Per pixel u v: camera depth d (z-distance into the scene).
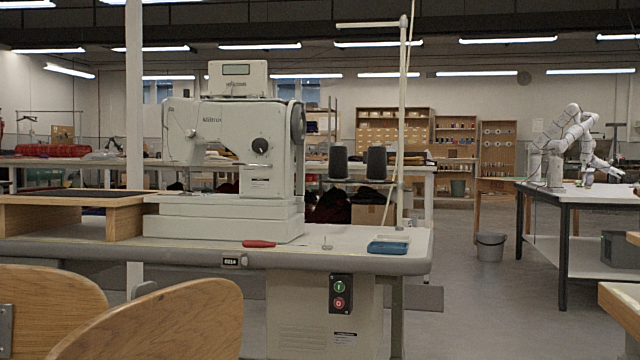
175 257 1.368
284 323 1.506
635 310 0.876
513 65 12.484
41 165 5.126
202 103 1.516
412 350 3.005
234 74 1.555
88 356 0.548
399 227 1.712
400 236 1.509
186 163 1.528
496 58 12.479
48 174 12.180
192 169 4.851
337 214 5.249
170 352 0.681
